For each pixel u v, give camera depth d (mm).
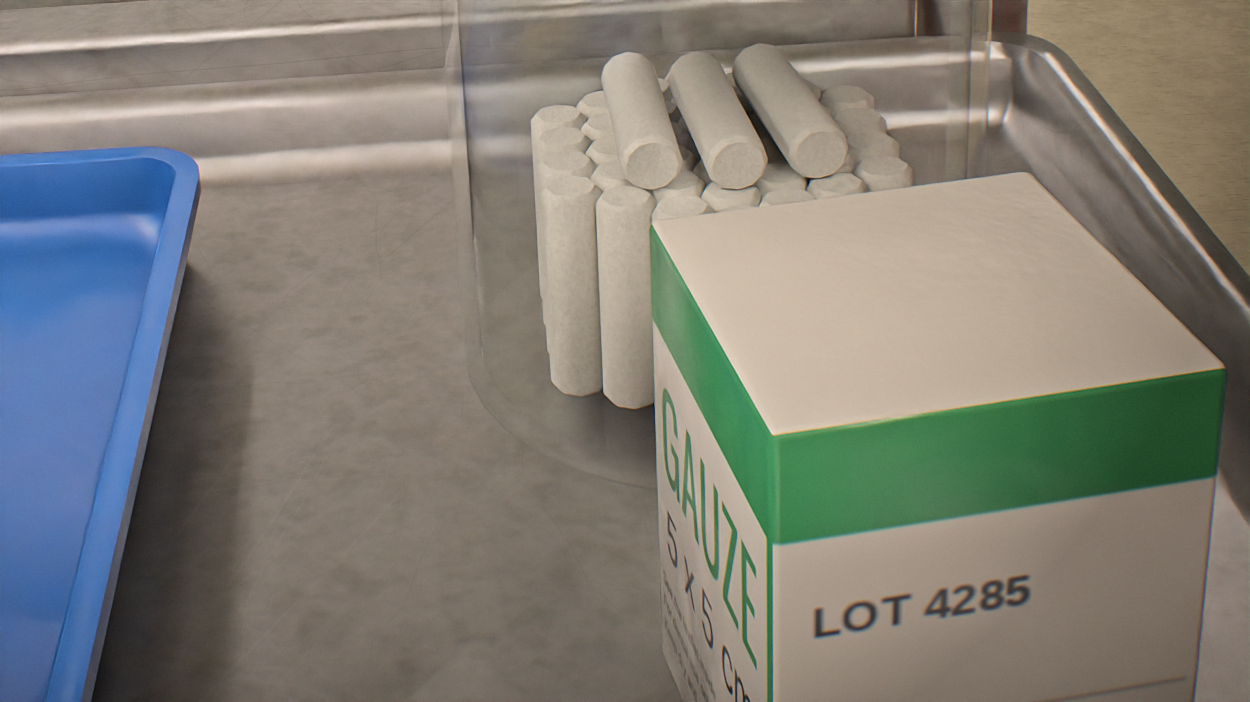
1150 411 214
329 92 436
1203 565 223
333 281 391
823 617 217
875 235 247
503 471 326
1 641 290
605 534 308
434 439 336
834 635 219
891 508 214
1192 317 332
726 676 241
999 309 228
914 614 219
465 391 350
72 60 444
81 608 268
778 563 214
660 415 262
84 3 504
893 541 215
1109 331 222
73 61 444
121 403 317
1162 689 228
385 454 333
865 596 217
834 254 244
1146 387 213
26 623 294
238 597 299
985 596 220
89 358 365
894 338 224
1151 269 351
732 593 233
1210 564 289
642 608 290
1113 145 380
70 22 453
